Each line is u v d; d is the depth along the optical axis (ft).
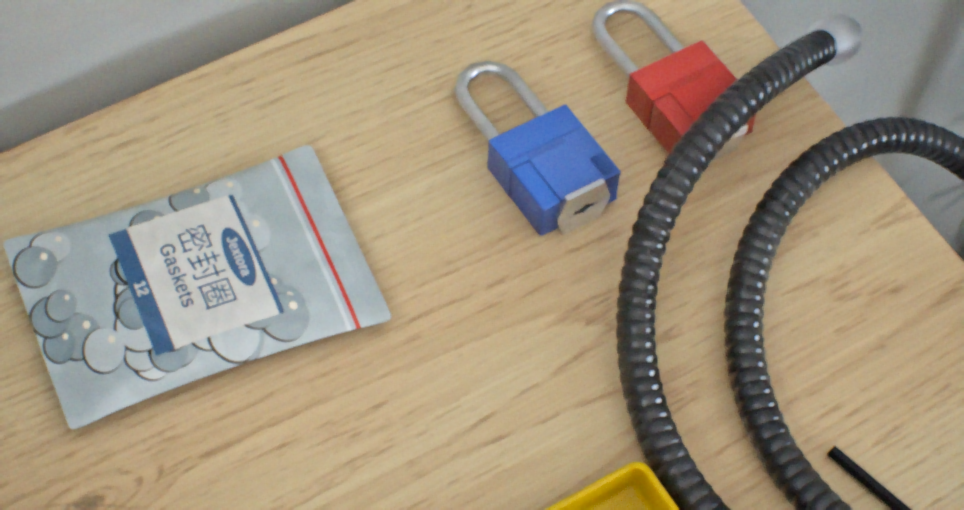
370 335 2.391
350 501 2.269
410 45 2.639
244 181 2.454
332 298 2.372
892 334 2.442
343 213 2.485
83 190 2.478
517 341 2.400
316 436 2.311
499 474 2.300
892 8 4.003
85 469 2.269
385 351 2.380
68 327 2.330
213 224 2.404
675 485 2.257
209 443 2.297
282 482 2.276
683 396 2.374
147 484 2.263
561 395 2.363
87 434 2.293
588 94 2.614
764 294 2.414
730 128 2.441
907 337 2.441
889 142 2.562
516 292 2.438
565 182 2.447
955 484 2.333
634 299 2.355
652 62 2.651
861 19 3.959
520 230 2.489
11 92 2.583
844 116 4.339
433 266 2.451
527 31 2.666
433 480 2.291
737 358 2.353
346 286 2.387
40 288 2.362
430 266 2.451
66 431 2.293
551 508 2.210
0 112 2.604
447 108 2.586
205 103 2.564
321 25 2.648
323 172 2.485
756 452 2.311
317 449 2.302
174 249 2.377
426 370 2.370
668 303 2.444
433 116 2.577
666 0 2.712
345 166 2.525
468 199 2.510
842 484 2.323
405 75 2.611
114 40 2.617
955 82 4.562
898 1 3.991
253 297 2.351
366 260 2.449
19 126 2.653
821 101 2.635
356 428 2.321
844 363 2.414
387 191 2.508
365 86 2.597
